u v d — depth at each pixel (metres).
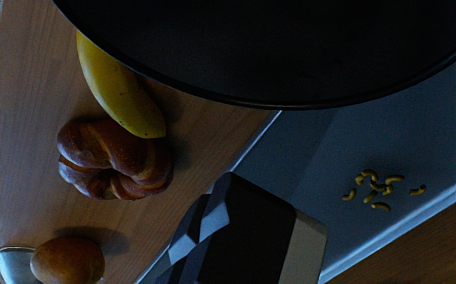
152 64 0.182
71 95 0.565
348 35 0.186
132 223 0.752
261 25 0.197
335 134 0.532
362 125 0.515
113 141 0.564
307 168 0.581
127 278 0.899
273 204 0.086
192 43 0.191
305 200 0.627
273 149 0.567
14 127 0.627
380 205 0.593
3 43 0.524
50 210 0.766
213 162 0.609
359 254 0.684
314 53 0.188
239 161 0.568
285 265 0.083
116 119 0.526
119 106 0.508
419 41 0.167
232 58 0.191
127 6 0.184
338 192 0.604
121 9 0.182
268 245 0.083
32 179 0.710
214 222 0.086
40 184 0.716
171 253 0.096
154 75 0.181
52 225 0.801
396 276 0.732
